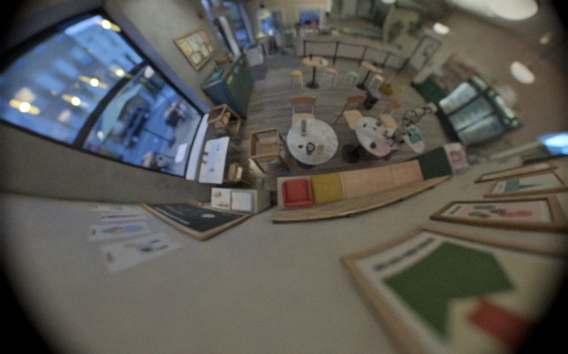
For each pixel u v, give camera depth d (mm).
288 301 112
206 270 169
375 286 91
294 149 1085
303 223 712
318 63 1759
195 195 1261
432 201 331
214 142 1588
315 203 1129
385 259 155
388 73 2685
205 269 172
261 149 1414
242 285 150
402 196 597
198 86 1317
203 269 169
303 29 3352
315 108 2192
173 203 800
